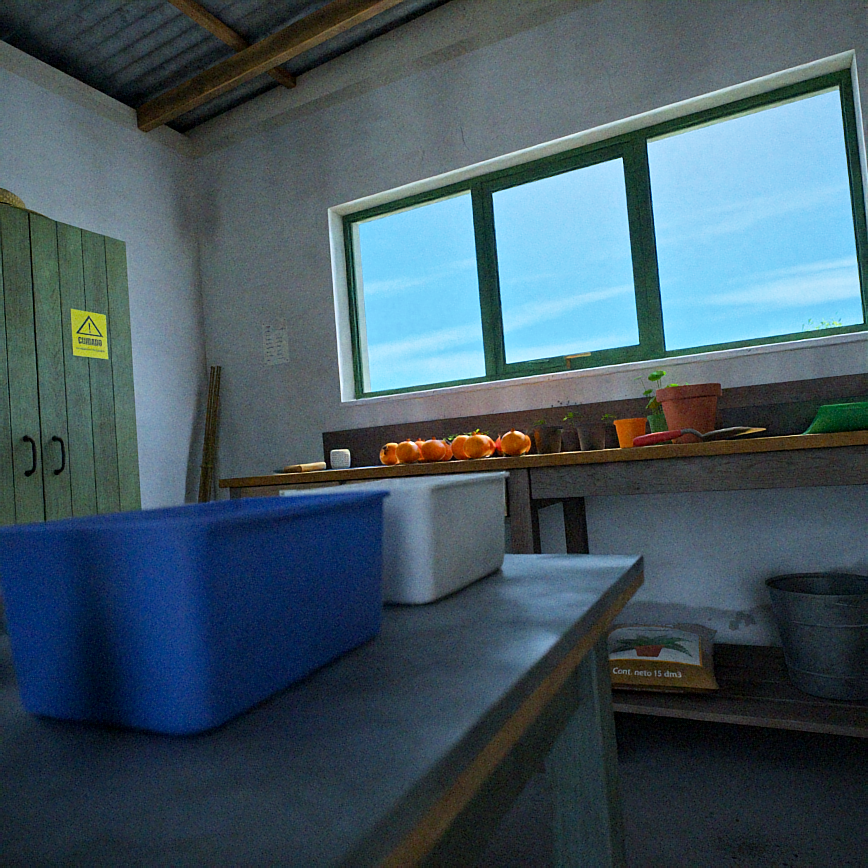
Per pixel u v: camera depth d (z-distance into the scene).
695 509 2.181
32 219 2.098
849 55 2.007
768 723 1.528
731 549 2.131
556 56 2.398
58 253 2.168
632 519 2.275
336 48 2.796
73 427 2.162
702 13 2.169
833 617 1.577
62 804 0.217
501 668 0.321
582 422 2.329
